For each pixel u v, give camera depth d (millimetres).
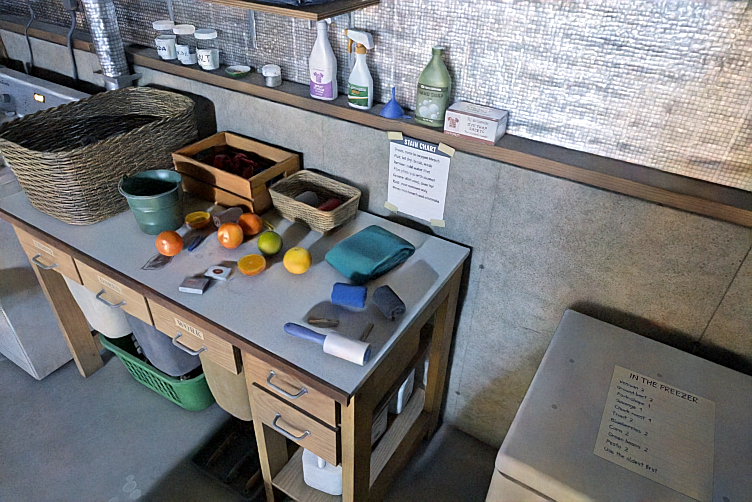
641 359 1267
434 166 1527
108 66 1970
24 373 2250
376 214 1746
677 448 1065
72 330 2097
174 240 1471
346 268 1438
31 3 2414
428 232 1664
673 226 1249
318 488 1660
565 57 1297
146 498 1813
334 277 1448
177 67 1936
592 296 1460
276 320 1300
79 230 1604
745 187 1228
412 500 1834
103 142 1549
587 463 1033
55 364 2230
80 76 2287
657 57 1195
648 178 1274
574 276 1459
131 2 2044
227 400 1668
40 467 1897
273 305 1346
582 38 1257
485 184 1467
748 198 1204
